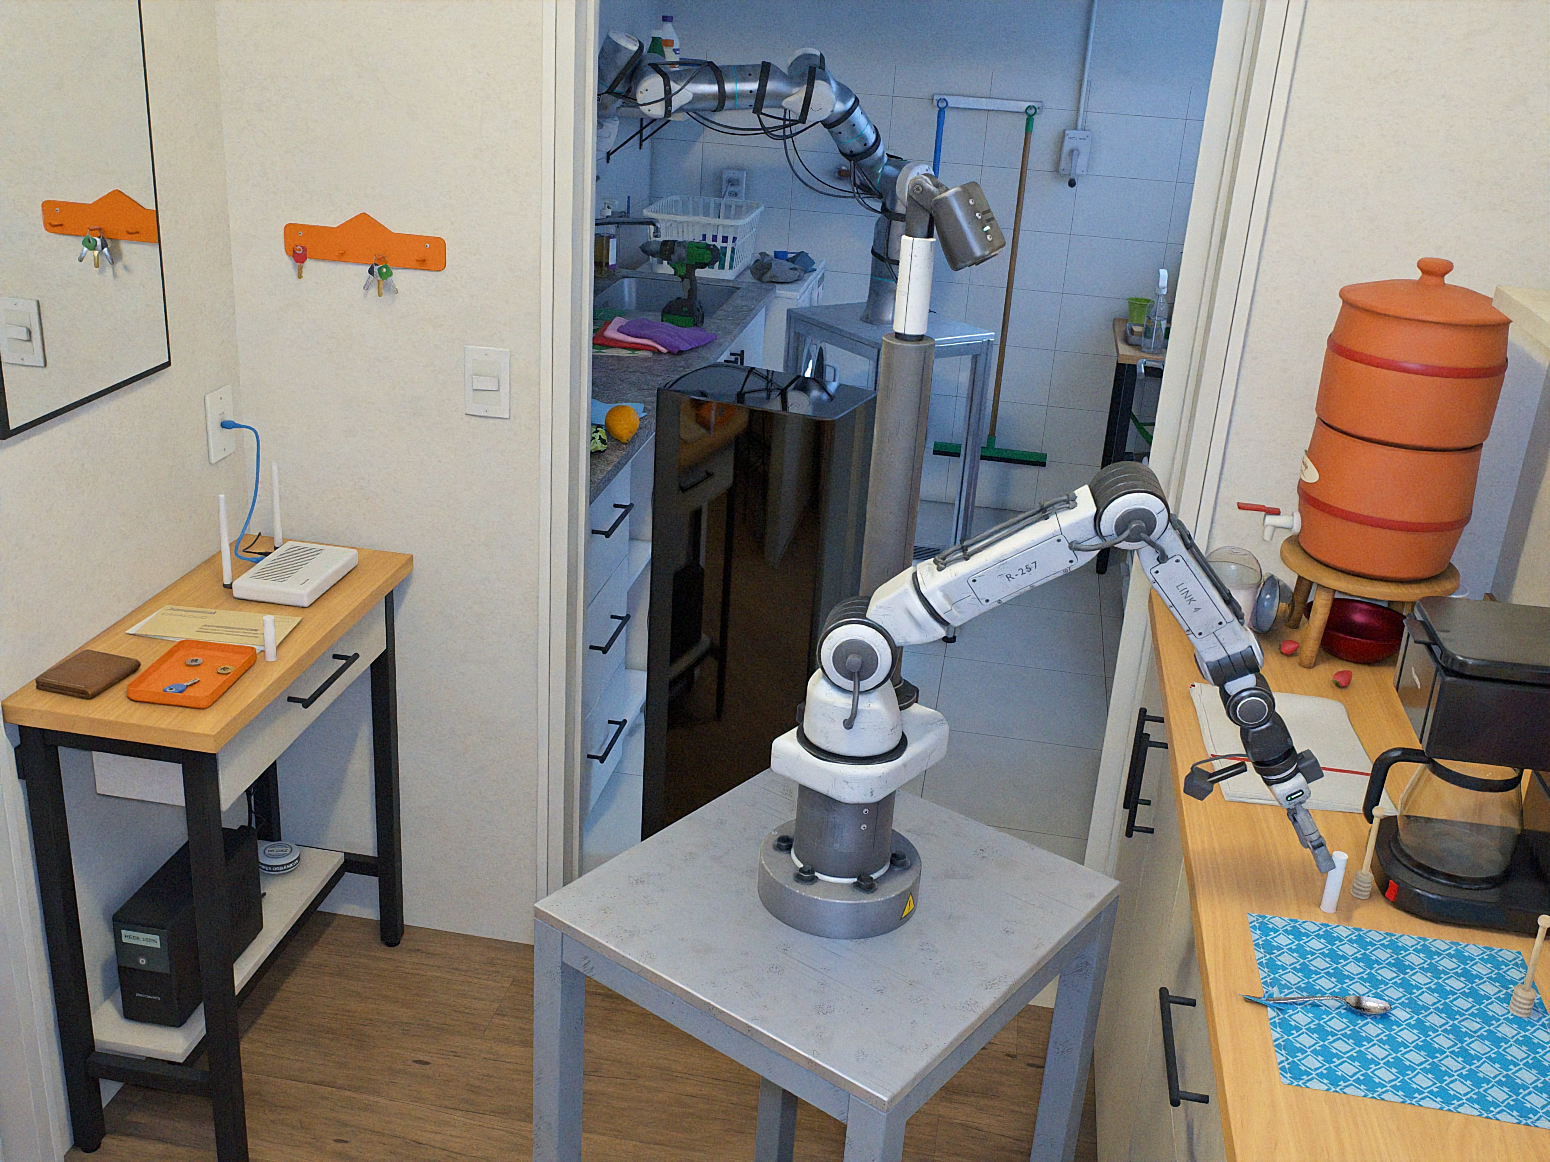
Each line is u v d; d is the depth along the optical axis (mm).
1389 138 2227
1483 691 1547
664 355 3818
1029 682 4256
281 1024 2746
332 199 2535
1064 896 1654
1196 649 1514
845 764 1513
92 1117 2407
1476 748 1569
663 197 5409
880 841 1571
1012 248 5196
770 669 2791
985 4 5002
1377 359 2070
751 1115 2605
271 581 2485
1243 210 2283
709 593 2786
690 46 5209
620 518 3074
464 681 2821
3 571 2099
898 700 1635
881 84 5147
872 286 4141
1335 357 2136
